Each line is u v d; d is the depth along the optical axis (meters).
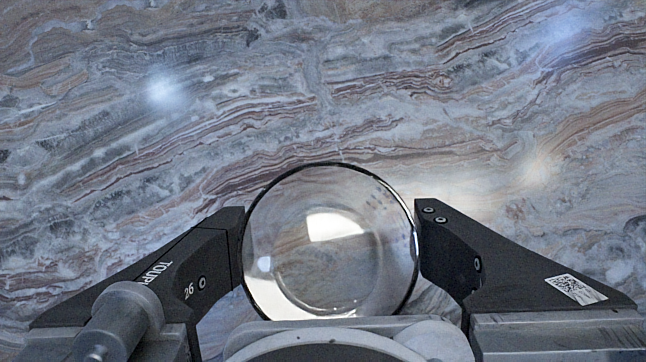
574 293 0.115
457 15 0.273
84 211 0.250
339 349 0.078
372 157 0.256
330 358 0.076
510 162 0.255
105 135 0.259
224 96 0.263
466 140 0.258
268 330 0.090
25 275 0.243
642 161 0.255
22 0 0.276
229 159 0.256
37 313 0.239
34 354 0.108
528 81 0.265
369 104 0.262
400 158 0.256
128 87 0.264
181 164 0.255
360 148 0.257
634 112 0.261
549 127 0.259
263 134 0.259
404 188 0.252
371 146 0.257
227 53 0.269
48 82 0.265
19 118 0.261
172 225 0.249
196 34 0.271
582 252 0.245
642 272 0.243
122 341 0.096
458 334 0.086
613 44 0.270
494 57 0.268
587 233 0.247
